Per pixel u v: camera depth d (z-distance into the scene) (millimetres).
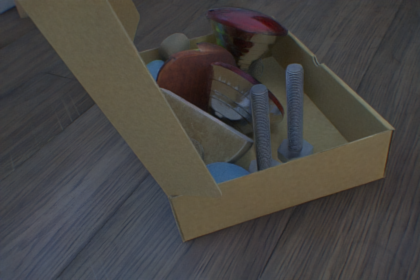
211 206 398
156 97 249
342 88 471
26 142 602
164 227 441
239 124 480
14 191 523
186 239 420
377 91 568
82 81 276
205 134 453
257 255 397
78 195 500
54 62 795
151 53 621
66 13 224
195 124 459
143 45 795
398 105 539
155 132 286
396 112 528
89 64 255
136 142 313
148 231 440
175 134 274
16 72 787
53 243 448
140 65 230
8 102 702
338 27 729
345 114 483
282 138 520
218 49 539
